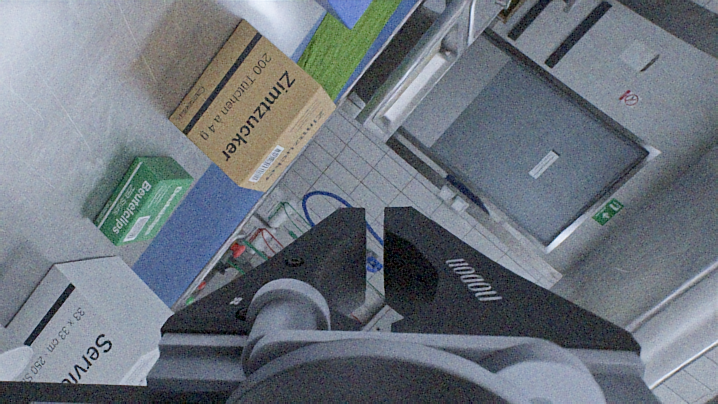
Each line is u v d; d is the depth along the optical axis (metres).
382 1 0.890
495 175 6.334
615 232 0.560
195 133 0.548
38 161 0.451
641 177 5.814
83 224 0.583
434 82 1.371
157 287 1.077
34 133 0.423
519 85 6.179
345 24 0.569
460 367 0.069
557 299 0.109
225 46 0.535
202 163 0.702
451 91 6.417
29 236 0.522
